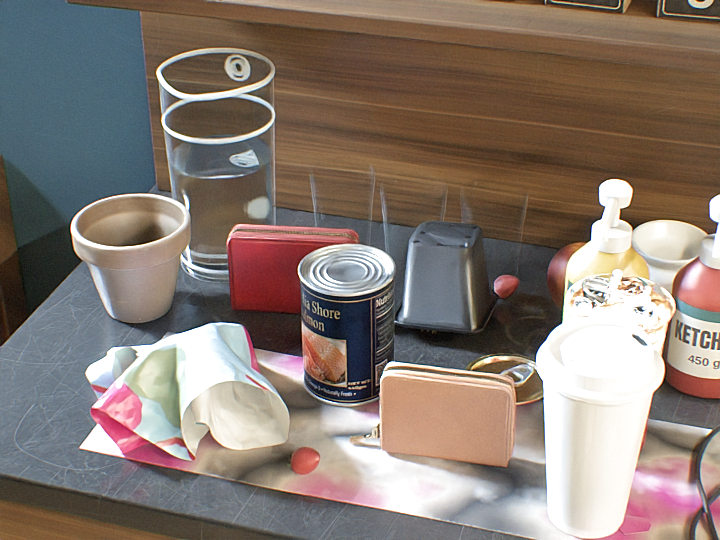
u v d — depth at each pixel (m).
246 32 1.471
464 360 1.310
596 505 1.075
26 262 1.756
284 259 1.345
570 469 1.061
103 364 1.235
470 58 1.406
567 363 1.027
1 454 1.198
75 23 1.555
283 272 1.353
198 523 1.129
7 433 1.224
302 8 1.268
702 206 1.408
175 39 1.502
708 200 1.403
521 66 1.393
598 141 1.408
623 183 1.210
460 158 1.467
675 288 1.225
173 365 1.192
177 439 1.188
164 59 1.519
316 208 1.555
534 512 1.125
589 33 1.206
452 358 1.313
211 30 1.483
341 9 1.263
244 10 1.285
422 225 1.349
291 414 1.241
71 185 1.672
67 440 1.214
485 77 1.411
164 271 1.340
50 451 1.201
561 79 1.387
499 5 1.267
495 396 1.133
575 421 1.031
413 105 1.453
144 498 1.147
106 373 1.232
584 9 1.252
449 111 1.443
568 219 1.463
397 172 1.499
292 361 1.311
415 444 1.177
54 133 1.641
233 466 1.180
